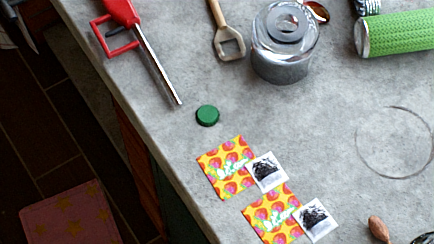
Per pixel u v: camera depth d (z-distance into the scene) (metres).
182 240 1.544
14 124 1.961
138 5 1.058
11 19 1.076
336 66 1.025
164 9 1.056
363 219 0.940
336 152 0.975
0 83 2.007
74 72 1.957
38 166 1.916
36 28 1.983
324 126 0.990
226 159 0.967
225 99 1.003
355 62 1.028
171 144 0.975
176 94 0.987
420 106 1.004
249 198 0.948
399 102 1.006
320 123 0.991
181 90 1.007
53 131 1.955
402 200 0.951
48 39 1.994
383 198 0.952
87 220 1.857
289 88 1.011
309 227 0.933
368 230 0.935
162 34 1.040
